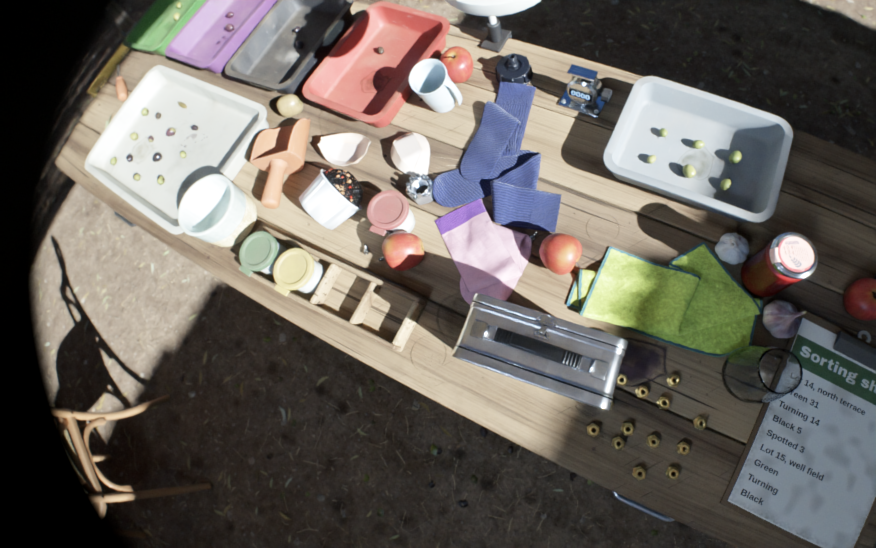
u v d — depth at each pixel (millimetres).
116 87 934
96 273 1825
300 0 933
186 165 840
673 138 731
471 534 1330
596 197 720
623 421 603
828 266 637
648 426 597
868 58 1733
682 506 558
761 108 1703
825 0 1864
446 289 694
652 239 683
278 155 736
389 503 1385
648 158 712
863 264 631
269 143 798
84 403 1619
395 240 657
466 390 640
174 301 1720
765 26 1839
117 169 869
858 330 601
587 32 1921
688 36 1858
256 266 668
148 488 1474
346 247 738
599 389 473
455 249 711
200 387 1586
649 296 645
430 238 726
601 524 1300
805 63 1753
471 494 1370
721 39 1837
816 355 594
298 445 1478
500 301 516
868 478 531
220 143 846
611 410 609
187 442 1521
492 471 1387
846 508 523
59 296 1820
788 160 700
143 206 770
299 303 714
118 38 2442
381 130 809
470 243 709
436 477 1398
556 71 808
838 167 686
